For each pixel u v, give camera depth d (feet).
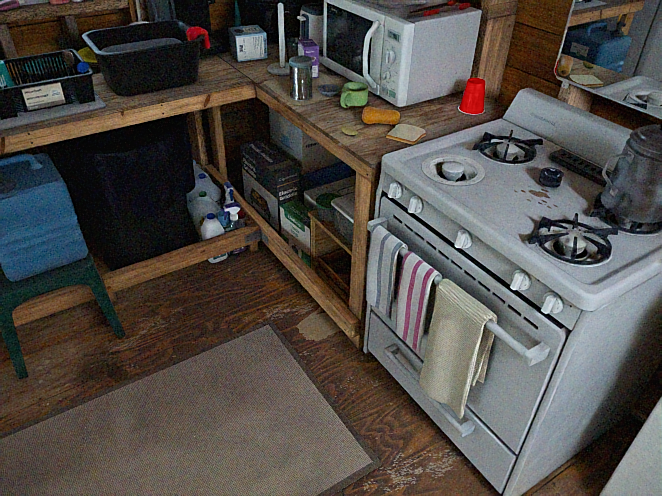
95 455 6.085
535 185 5.111
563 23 6.236
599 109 6.203
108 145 8.417
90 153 6.913
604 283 3.943
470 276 4.867
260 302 8.086
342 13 6.859
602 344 4.437
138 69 6.615
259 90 7.378
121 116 6.666
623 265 4.185
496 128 6.043
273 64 7.650
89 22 8.377
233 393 6.767
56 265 6.643
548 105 5.836
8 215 6.001
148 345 7.398
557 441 5.312
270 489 5.794
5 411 6.547
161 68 6.759
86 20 8.341
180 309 7.952
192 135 10.064
